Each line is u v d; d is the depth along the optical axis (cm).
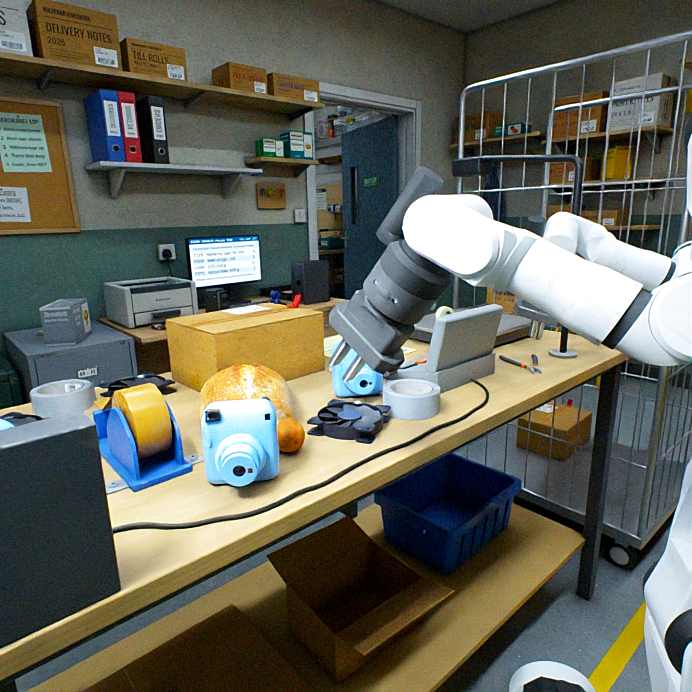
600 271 48.3
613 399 143.6
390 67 376.6
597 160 357.8
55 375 207.2
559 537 158.3
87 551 48.5
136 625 155.5
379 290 59.1
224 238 294.7
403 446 81.6
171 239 289.8
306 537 136.2
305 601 127.2
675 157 328.7
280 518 63.6
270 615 130.2
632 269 97.5
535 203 406.1
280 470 75.4
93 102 238.7
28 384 209.5
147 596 53.1
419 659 116.2
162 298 245.9
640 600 160.3
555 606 158.8
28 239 243.6
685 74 316.7
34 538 45.1
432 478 175.3
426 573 143.9
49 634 47.1
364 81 362.6
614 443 232.6
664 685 84.4
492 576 142.1
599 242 102.5
